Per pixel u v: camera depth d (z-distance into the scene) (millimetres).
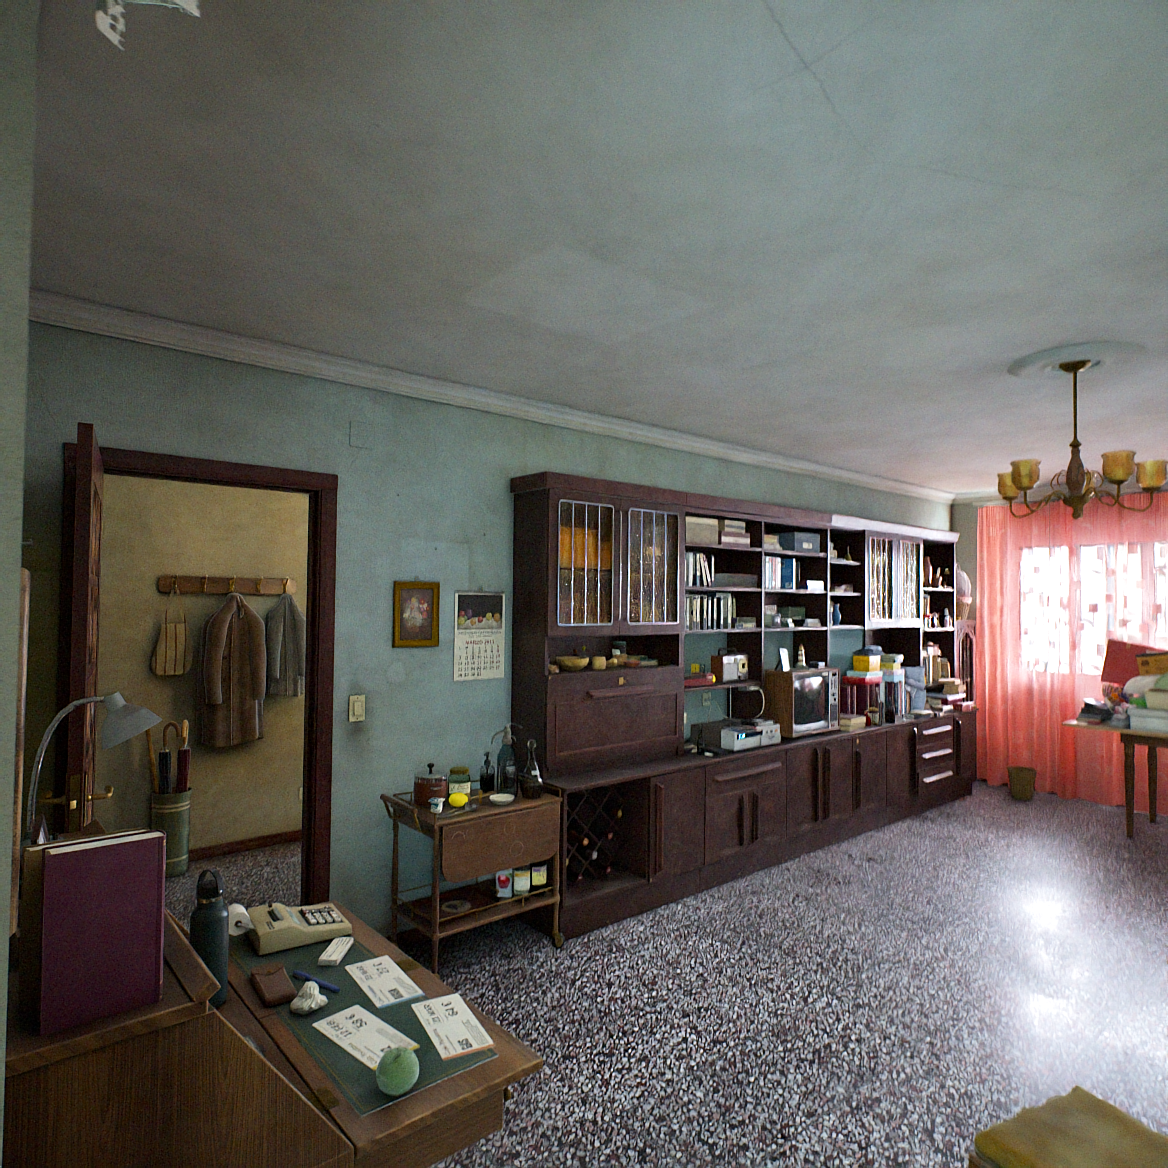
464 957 3377
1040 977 3253
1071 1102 1889
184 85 1526
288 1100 1080
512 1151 2194
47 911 924
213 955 1524
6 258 355
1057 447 4931
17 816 501
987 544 6677
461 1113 1286
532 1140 2239
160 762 4302
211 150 1748
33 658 2602
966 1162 2170
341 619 3306
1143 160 1747
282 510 4947
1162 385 3523
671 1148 2213
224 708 4552
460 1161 2152
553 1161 2156
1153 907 4023
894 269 2331
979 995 3098
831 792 4939
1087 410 3989
